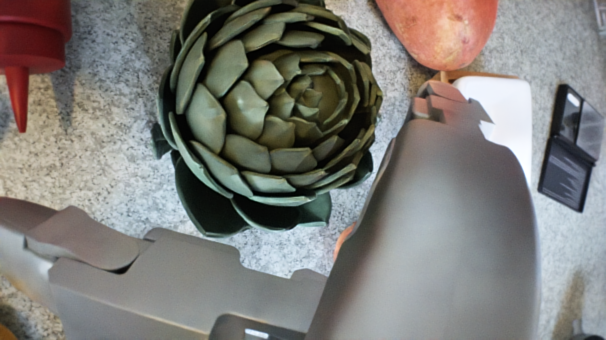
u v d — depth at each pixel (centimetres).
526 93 26.7
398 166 7.5
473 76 24.2
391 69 27.3
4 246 7.6
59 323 19.5
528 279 5.3
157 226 21.4
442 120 10.9
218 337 6.9
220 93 11.9
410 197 6.5
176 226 21.8
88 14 19.1
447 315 5.0
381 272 5.6
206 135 12.8
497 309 5.0
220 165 12.6
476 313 5.0
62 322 6.9
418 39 22.3
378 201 6.9
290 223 15.7
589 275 42.7
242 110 11.5
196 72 12.1
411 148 7.9
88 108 19.5
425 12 20.9
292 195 16.3
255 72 11.4
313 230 25.6
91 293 6.3
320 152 12.2
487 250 5.6
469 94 25.7
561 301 40.0
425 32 21.7
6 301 18.3
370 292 5.5
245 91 11.3
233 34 12.0
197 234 22.4
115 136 20.1
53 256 7.3
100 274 6.7
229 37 12.1
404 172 7.2
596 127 38.3
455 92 14.3
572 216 39.4
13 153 18.1
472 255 5.5
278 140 11.7
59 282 6.3
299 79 11.4
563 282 39.8
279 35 11.0
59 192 19.2
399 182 7.0
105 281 6.6
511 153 8.2
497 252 5.6
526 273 5.4
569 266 40.1
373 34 26.4
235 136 12.0
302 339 6.5
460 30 20.7
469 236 5.8
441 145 7.9
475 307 5.1
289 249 24.9
